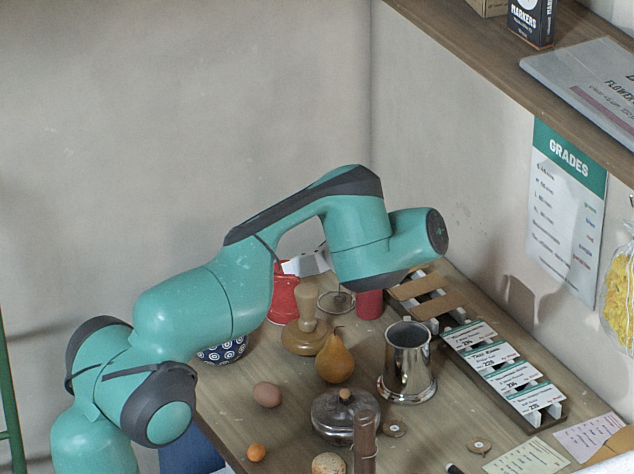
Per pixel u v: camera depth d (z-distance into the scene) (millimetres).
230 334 2254
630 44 2606
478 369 3036
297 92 3326
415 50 3222
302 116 3366
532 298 3153
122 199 3222
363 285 2394
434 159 3299
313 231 3550
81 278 3267
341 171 2379
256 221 2297
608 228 2860
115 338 2236
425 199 3385
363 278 2383
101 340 2237
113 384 2195
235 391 3024
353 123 3453
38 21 2917
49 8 2915
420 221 2424
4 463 3406
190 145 3246
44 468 3475
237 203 3391
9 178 3053
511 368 3043
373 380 3066
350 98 3413
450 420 2987
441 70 3163
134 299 3371
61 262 3220
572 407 3031
